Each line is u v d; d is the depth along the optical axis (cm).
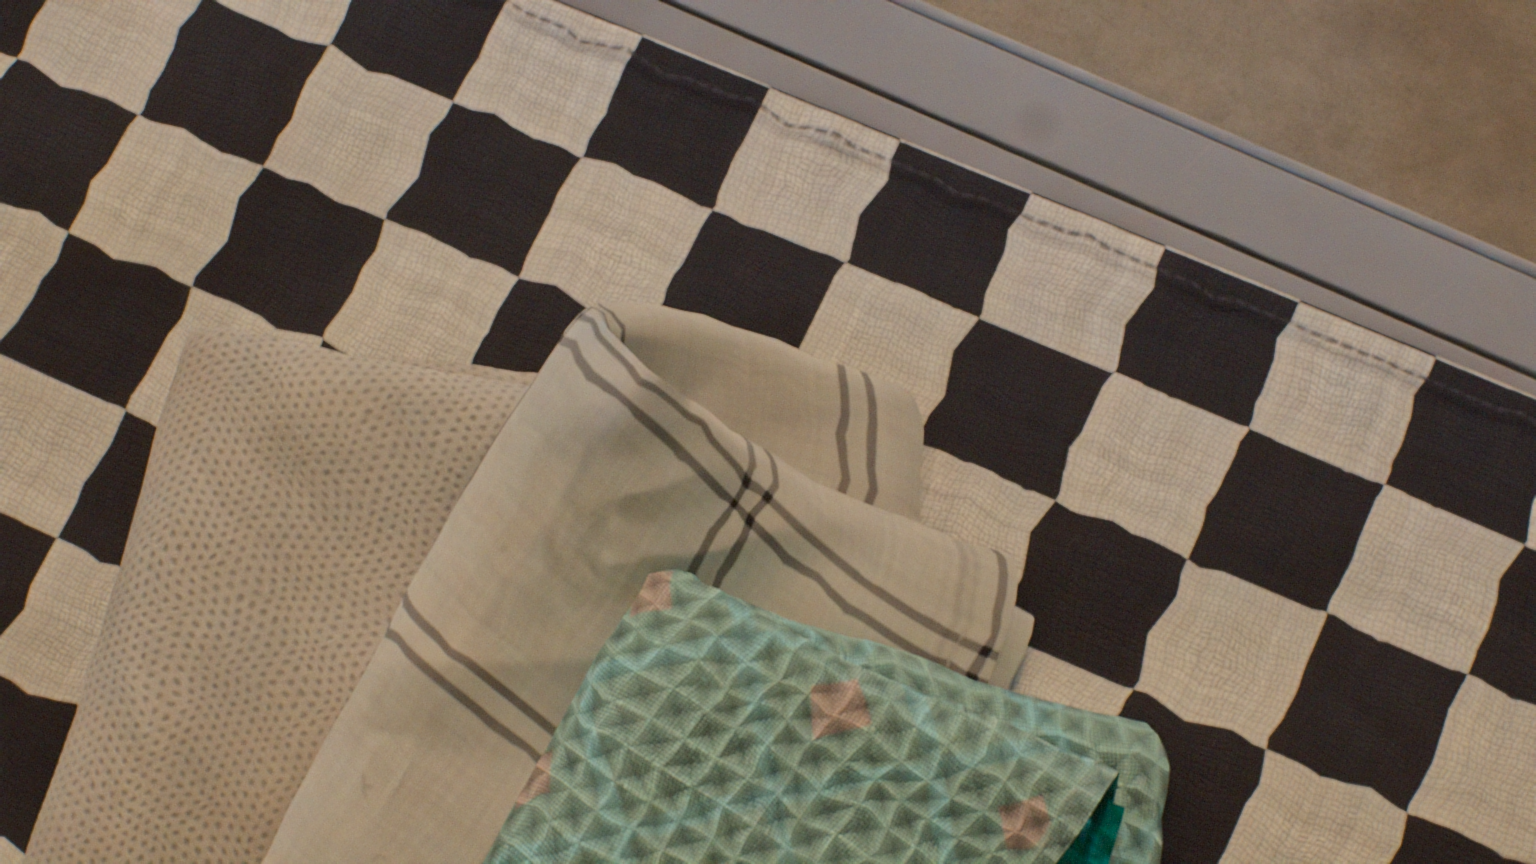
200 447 49.4
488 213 52.6
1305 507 51.5
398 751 47.3
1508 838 49.9
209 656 48.6
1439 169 166.6
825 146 53.1
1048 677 50.5
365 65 53.3
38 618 50.4
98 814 47.9
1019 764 47.2
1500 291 53.2
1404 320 53.1
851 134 53.2
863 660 48.6
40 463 51.2
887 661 48.7
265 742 48.8
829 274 52.4
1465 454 51.8
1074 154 53.7
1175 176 53.7
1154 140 53.9
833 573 49.4
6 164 52.7
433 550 48.4
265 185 52.7
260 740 48.8
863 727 47.1
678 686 46.6
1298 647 50.8
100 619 50.4
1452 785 50.2
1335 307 52.6
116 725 48.2
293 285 52.1
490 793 47.8
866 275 52.4
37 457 51.2
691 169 52.9
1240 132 166.9
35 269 52.1
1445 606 51.0
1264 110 167.3
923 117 53.5
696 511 48.2
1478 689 50.6
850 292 52.3
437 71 53.3
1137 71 167.8
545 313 52.1
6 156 52.7
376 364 49.8
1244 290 52.5
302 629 49.3
